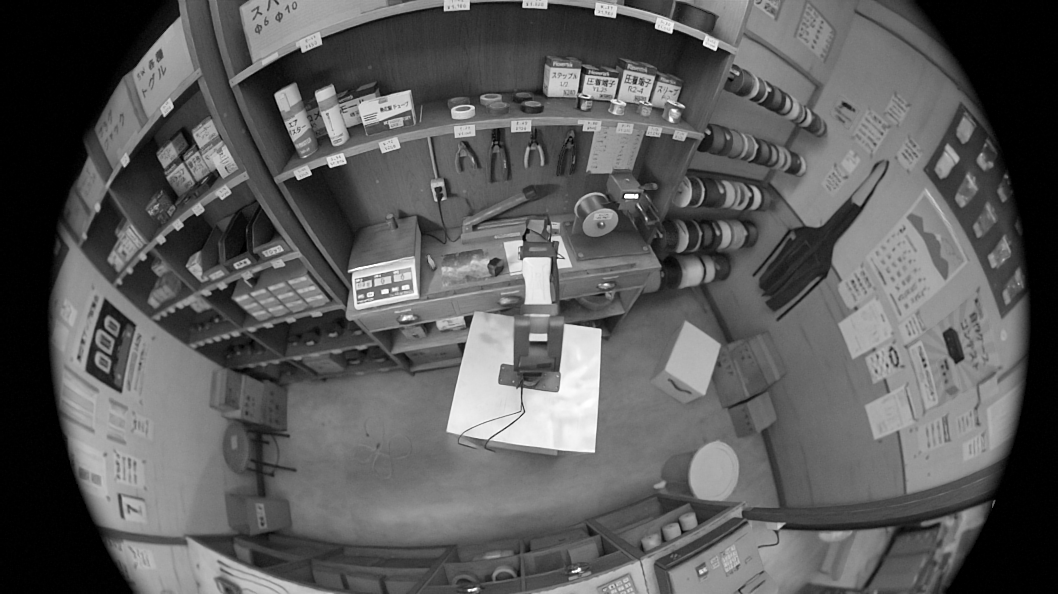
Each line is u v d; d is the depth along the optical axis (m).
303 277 0.771
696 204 1.023
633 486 1.384
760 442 1.502
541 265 0.600
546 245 0.646
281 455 1.222
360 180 0.805
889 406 0.577
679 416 1.598
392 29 0.413
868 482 0.598
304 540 0.944
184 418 0.597
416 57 0.514
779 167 0.857
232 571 0.304
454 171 0.905
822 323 1.043
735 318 1.768
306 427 1.355
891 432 0.534
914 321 0.456
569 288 1.152
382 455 1.361
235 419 0.970
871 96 0.342
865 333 0.759
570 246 1.130
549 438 0.820
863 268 0.736
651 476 1.413
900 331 0.542
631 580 0.565
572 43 0.571
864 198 0.635
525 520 1.269
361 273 0.904
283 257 0.640
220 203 0.563
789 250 1.193
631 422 1.572
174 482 0.361
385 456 1.361
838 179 0.752
